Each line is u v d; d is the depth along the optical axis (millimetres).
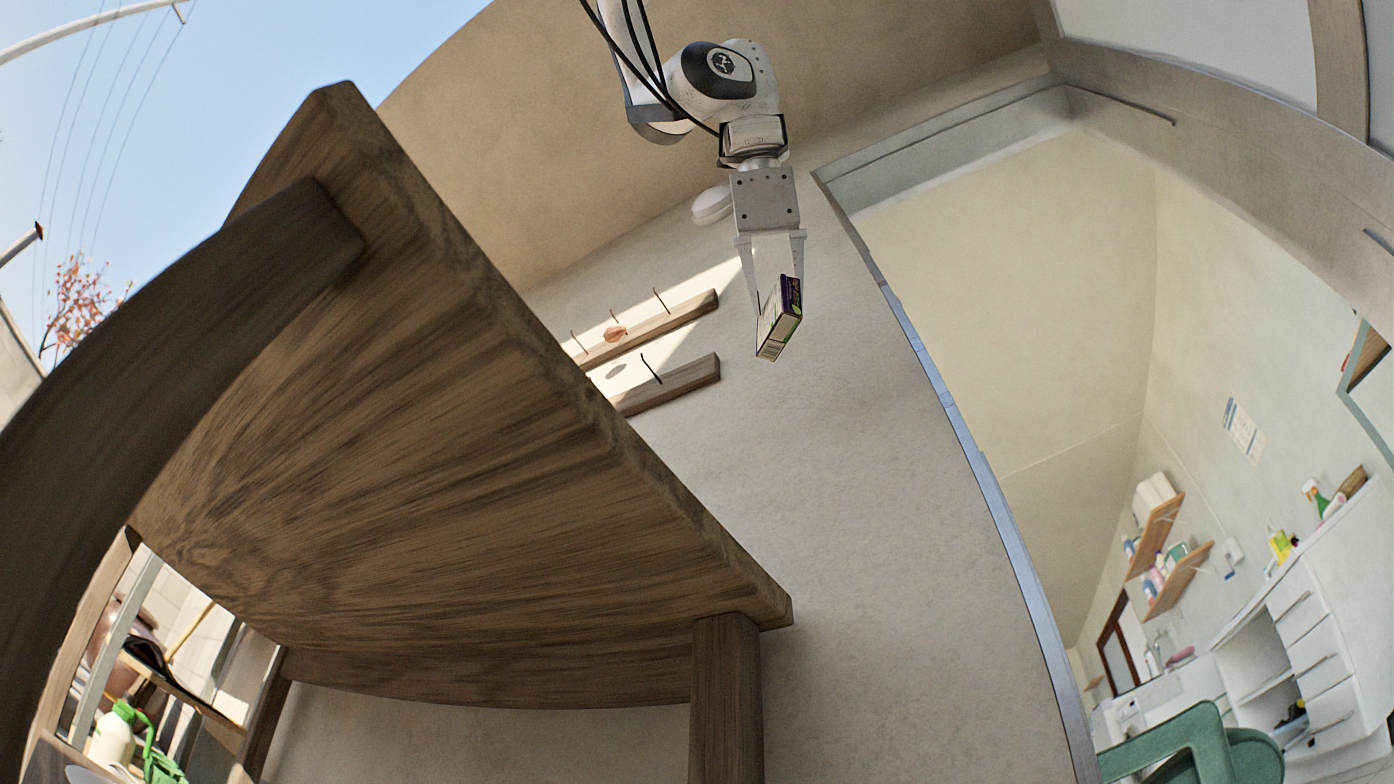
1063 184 1552
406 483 332
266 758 645
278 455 328
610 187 1768
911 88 1486
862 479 563
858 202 1401
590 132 1642
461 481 324
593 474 310
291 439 313
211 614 1569
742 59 563
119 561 506
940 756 300
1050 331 1968
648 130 640
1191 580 1870
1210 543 1613
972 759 283
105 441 79
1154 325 1895
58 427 64
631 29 486
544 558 381
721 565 374
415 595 462
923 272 1837
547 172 1734
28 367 1392
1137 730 1617
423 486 332
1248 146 507
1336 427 685
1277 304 933
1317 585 507
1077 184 1543
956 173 1318
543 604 439
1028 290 1850
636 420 904
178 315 115
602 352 1138
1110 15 705
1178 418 1859
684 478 727
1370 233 251
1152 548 2243
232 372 132
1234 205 620
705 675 387
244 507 396
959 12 1296
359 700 682
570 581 404
